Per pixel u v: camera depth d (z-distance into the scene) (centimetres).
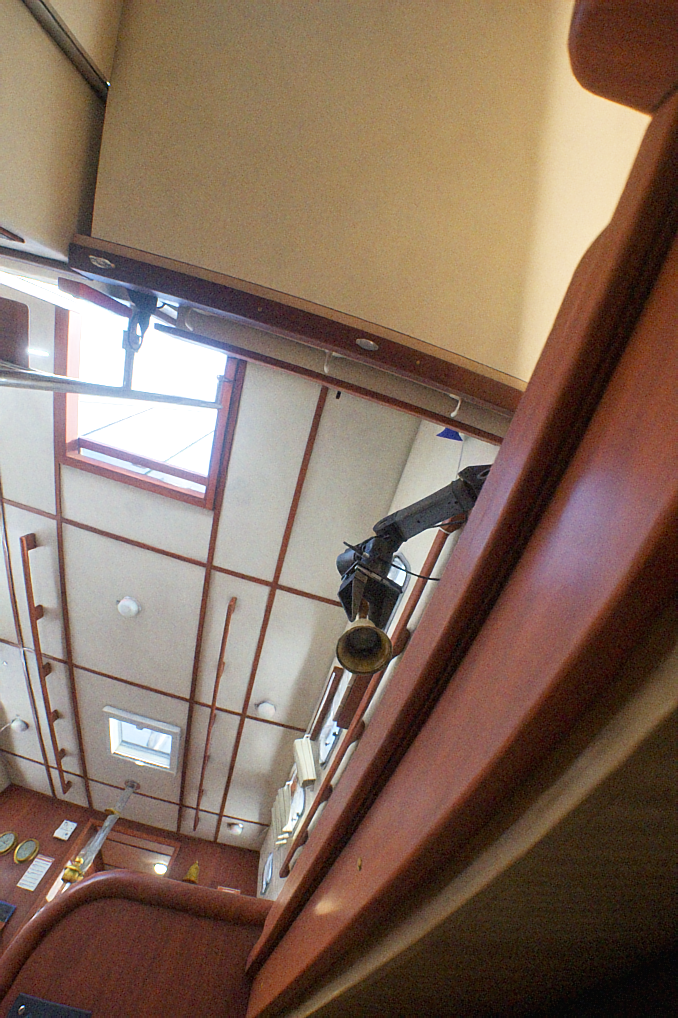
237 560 151.8
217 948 36.0
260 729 194.9
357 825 19.1
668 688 6.8
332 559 150.4
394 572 123.2
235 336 63.5
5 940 159.4
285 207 45.2
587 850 9.0
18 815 219.7
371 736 19.3
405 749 16.1
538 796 9.2
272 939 28.3
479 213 44.9
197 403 99.2
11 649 178.6
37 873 194.5
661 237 8.2
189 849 242.3
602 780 7.6
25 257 49.3
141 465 141.7
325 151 42.5
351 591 50.5
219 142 42.1
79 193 44.7
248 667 175.9
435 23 36.4
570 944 12.7
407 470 130.6
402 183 43.8
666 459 6.9
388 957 13.3
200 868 233.0
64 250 46.2
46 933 31.7
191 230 46.3
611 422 8.9
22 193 37.2
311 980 19.7
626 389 8.6
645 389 7.9
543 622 9.4
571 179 42.7
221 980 33.3
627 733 7.4
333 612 161.1
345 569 61.0
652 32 8.4
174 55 38.0
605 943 12.9
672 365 7.3
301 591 156.5
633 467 7.8
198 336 63.2
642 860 9.4
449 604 13.6
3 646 178.1
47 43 32.1
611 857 9.2
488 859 10.2
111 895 37.2
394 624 109.1
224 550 150.0
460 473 57.3
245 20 36.5
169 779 219.8
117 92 39.5
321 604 159.5
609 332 9.2
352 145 42.2
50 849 209.5
